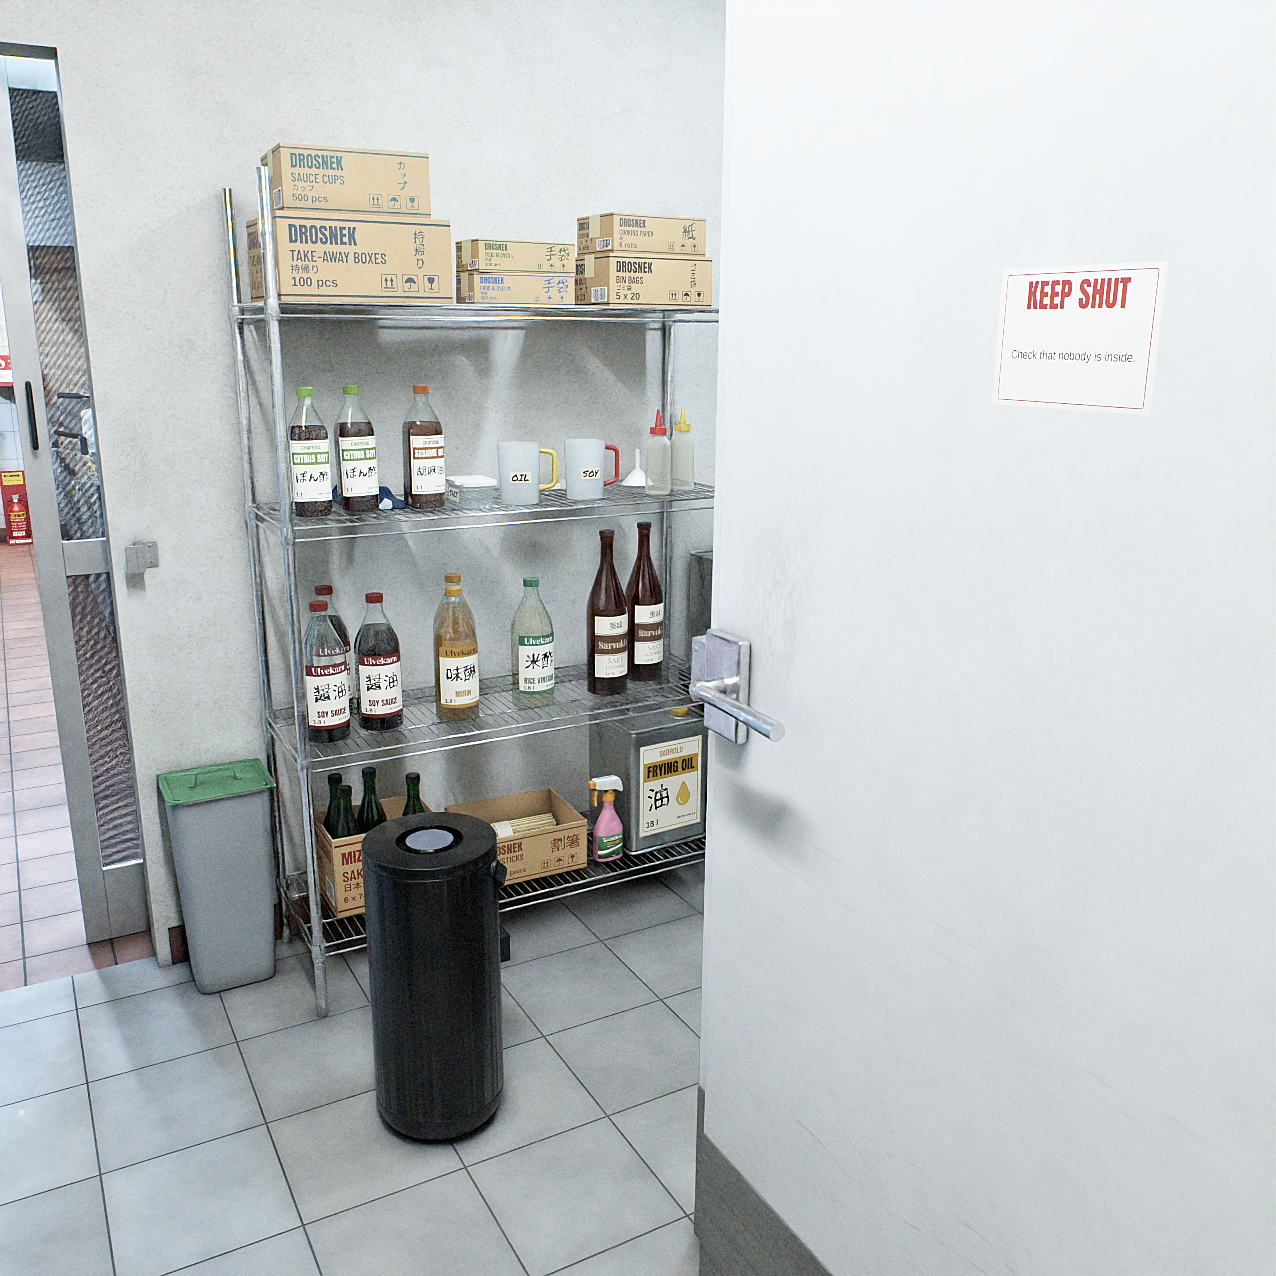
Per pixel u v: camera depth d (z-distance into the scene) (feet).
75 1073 7.693
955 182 3.475
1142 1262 3.334
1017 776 3.546
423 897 6.534
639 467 9.666
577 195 9.237
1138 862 3.185
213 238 7.990
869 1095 4.412
